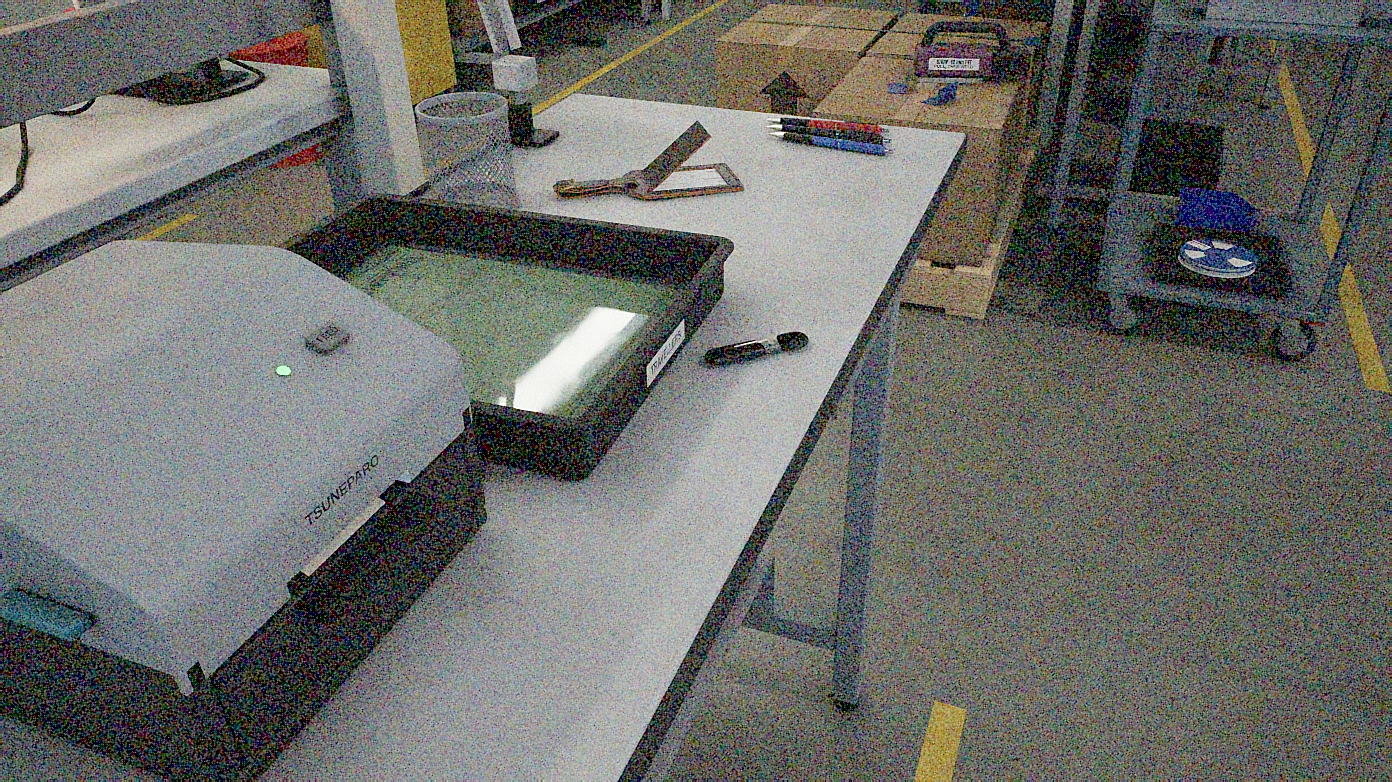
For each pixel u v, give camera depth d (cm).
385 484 46.9
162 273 50.3
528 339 73.4
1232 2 213.6
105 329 44.8
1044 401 231.0
